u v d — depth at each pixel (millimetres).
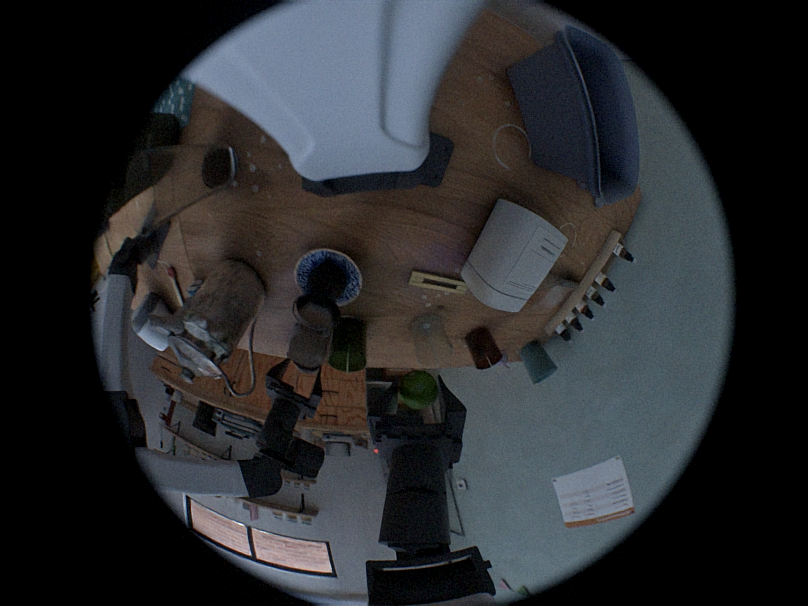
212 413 705
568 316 459
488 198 243
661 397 140
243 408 842
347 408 1212
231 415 775
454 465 971
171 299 210
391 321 377
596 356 414
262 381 1082
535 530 243
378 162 65
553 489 331
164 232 121
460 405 178
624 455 168
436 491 98
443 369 1416
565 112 89
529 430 584
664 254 193
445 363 537
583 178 129
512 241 199
